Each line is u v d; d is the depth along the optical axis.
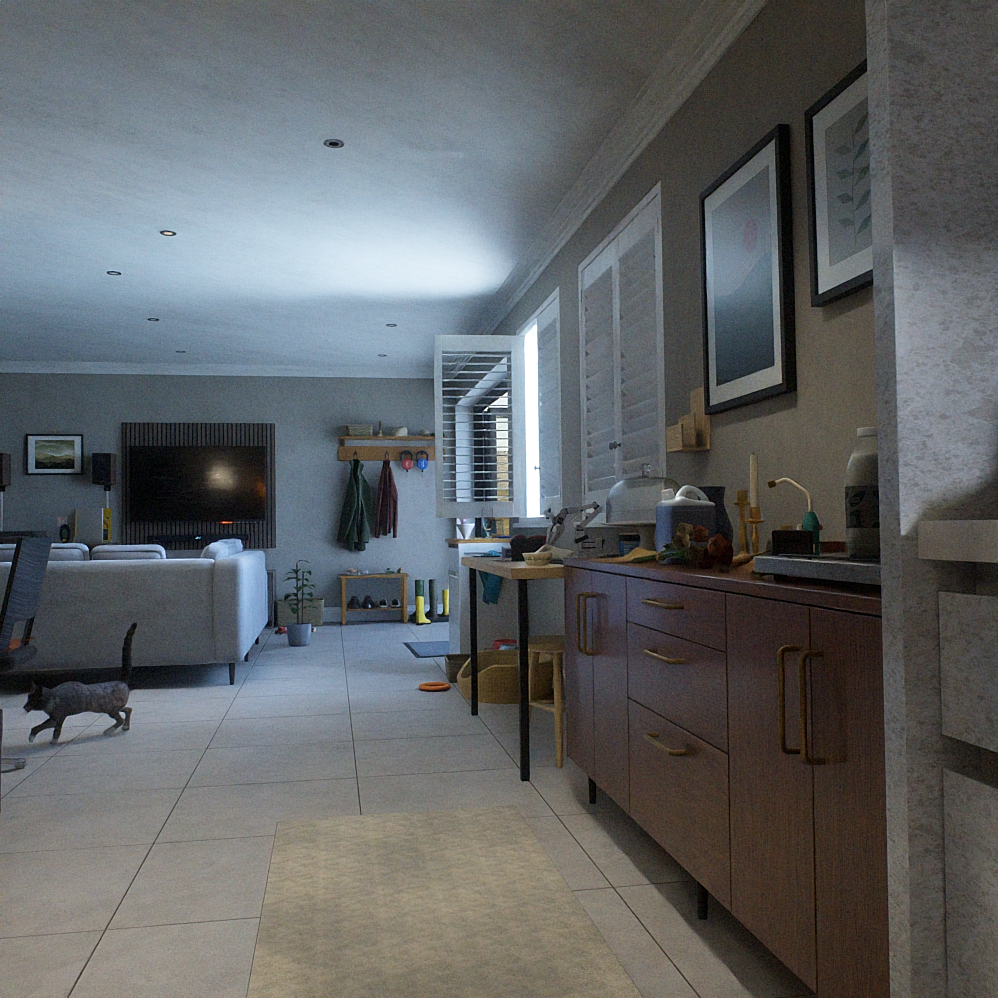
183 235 4.996
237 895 2.347
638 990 1.831
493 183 4.301
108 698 4.177
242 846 2.710
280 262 5.533
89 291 6.136
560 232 4.929
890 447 1.005
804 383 2.481
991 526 0.881
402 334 7.661
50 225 4.797
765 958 1.969
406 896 2.314
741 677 1.800
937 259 1.007
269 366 9.029
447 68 3.211
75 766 3.653
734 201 2.837
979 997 0.930
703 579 1.978
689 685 2.062
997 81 1.027
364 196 4.447
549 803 3.092
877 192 1.024
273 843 2.720
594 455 4.570
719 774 1.906
